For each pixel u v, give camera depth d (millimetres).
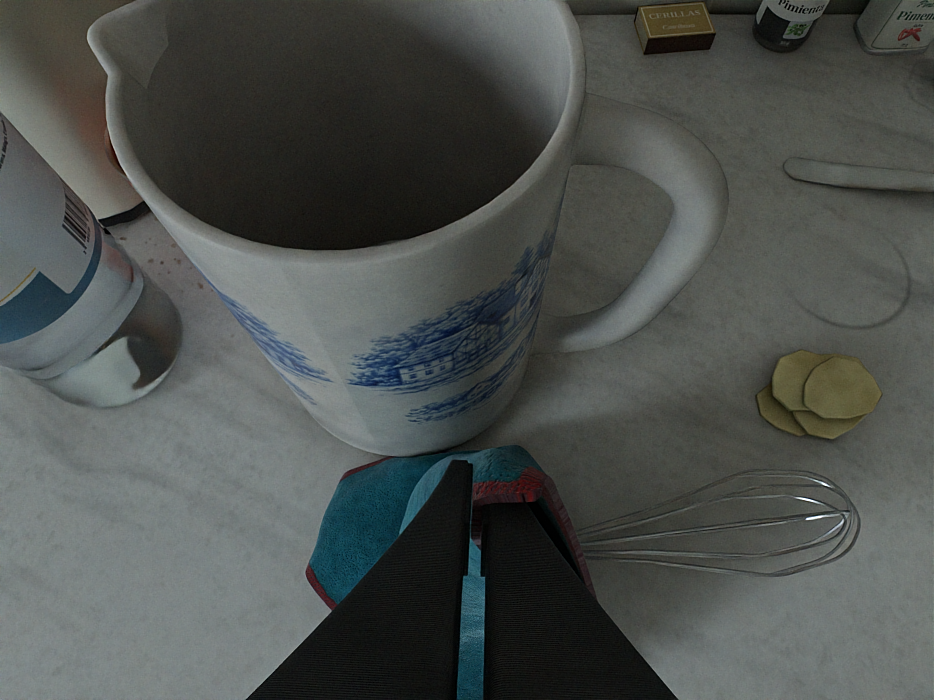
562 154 187
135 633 337
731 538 354
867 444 375
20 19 305
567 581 107
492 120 292
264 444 376
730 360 396
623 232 432
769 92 481
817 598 342
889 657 330
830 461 371
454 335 229
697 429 379
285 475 369
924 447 374
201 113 248
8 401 387
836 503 362
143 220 438
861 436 377
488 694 89
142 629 337
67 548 354
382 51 280
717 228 233
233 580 347
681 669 329
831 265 422
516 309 249
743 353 398
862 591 343
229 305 229
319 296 186
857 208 440
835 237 430
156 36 215
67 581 347
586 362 396
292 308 197
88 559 351
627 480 367
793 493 364
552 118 235
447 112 307
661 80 486
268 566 350
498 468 131
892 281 417
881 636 334
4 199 245
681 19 490
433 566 110
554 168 186
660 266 264
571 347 344
